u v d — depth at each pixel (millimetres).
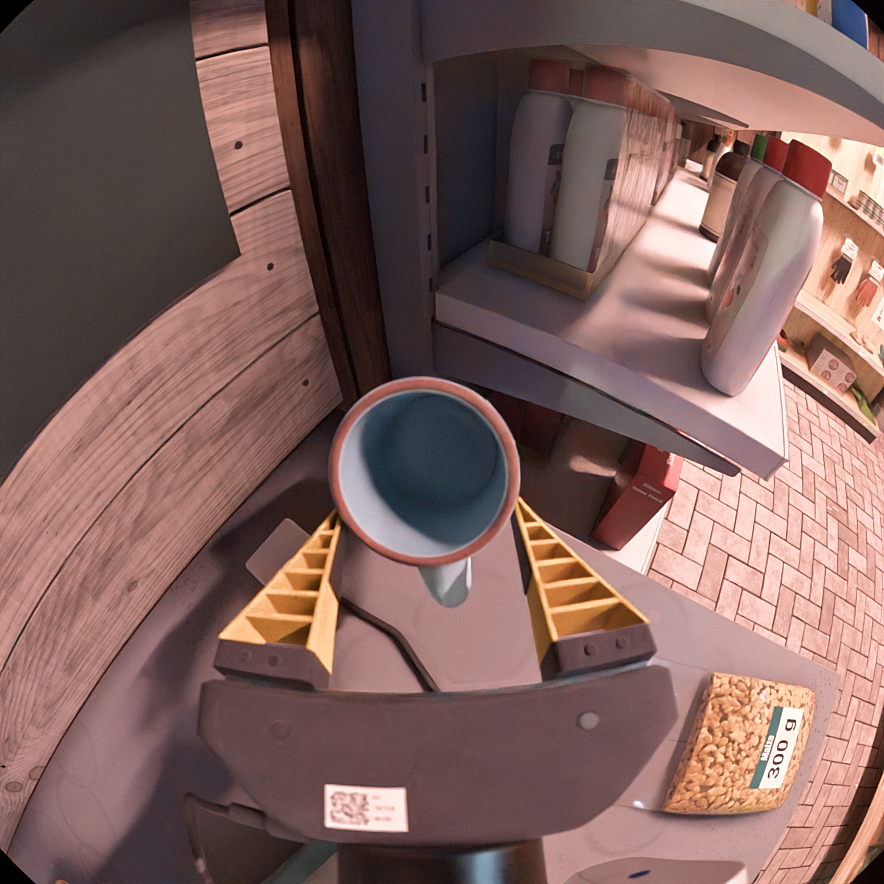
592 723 82
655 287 406
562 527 618
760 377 314
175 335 207
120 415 191
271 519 351
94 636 204
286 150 218
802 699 175
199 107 123
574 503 644
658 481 432
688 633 271
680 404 299
